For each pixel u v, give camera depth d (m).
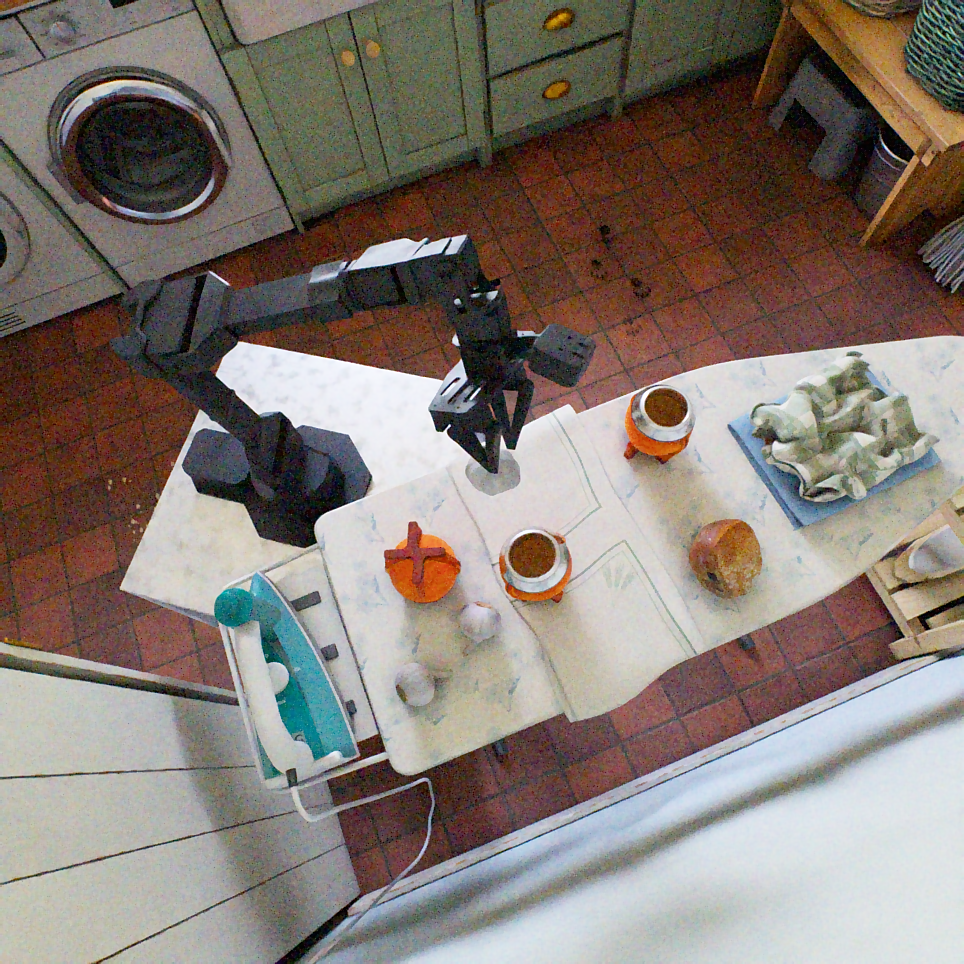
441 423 0.600
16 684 0.729
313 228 2.255
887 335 1.957
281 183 2.028
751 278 2.058
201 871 0.939
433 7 1.738
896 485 0.888
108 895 0.739
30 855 0.655
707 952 0.453
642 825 1.047
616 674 0.830
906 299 1.993
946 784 0.595
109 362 2.128
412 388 1.123
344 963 0.944
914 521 0.870
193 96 1.721
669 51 2.141
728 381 0.959
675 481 0.913
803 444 0.872
